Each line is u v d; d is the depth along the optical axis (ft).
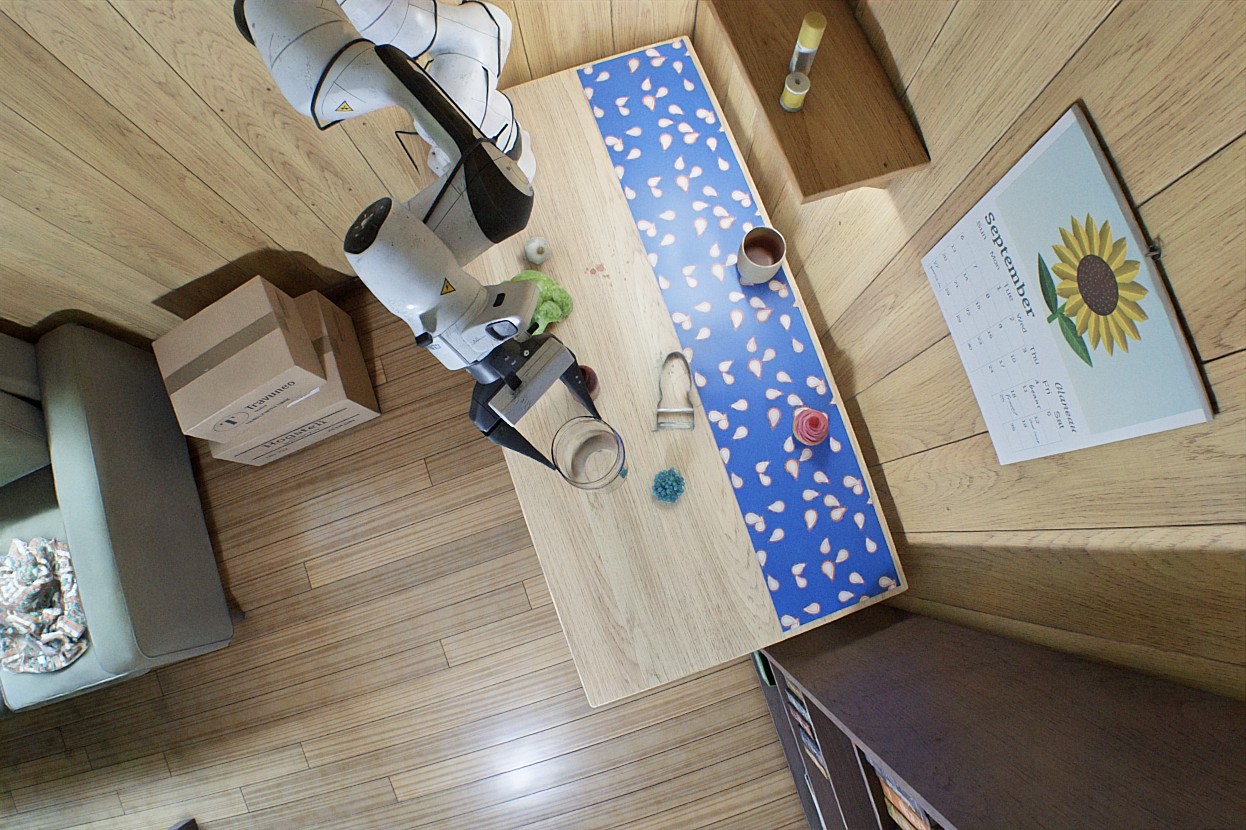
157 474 5.691
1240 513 1.644
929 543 4.047
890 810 2.940
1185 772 1.543
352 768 6.498
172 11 3.077
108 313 5.516
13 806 6.374
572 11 4.323
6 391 4.717
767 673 6.321
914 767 2.326
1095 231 1.873
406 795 6.469
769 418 4.450
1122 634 2.358
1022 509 2.872
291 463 6.865
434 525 6.791
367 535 6.780
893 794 2.824
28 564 5.094
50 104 3.220
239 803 6.435
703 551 4.356
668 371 4.491
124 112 3.566
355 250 2.254
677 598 4.322
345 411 6.353
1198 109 1.375
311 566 6.742
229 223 5.120
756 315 4.530
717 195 4.631
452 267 2.392
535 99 4.729
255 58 3.664
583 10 4.347
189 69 3.507
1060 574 2.703
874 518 4.373
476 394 2.671
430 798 6.466
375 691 6.595
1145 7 1.395
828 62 2.709
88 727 6.514
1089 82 1.688
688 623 4.304
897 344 3.615
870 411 4.328
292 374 5.532
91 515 4.841
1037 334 2.346
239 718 6.548
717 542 4.363
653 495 4.398
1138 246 1.720
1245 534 1.643
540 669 6.636
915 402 3.634
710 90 4.734
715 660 4.276
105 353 5.392
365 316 7.046
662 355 4.503
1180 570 1.956
